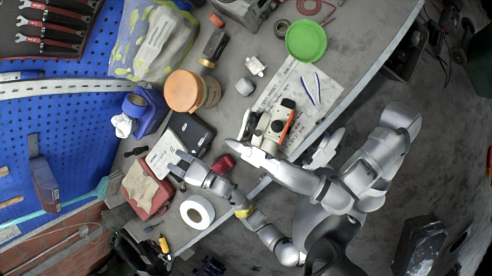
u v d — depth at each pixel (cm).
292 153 58.8
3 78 17.1
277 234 48.7
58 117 44.0
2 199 26.2
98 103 57.8
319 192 24.8
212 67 58.9
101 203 122.8
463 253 74.2
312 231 37.2
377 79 113.1
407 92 105.2
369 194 30.1
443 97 90.9
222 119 65.1
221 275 207.7
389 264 127.7
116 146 87.2
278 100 57.2
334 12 45.6
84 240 130.1
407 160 113.0
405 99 106.8
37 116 35.4
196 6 55.9
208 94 53.8
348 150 130.7
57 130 46.3
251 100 60.3
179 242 87.9
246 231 177.4
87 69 44.1
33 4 15.3
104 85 53.7
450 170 94.5
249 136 51.2
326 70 50.4
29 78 25.7
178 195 79.9
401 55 86.1
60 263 106.6
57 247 90.0
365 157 23.7
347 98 49.8
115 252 326.0
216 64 62.0
